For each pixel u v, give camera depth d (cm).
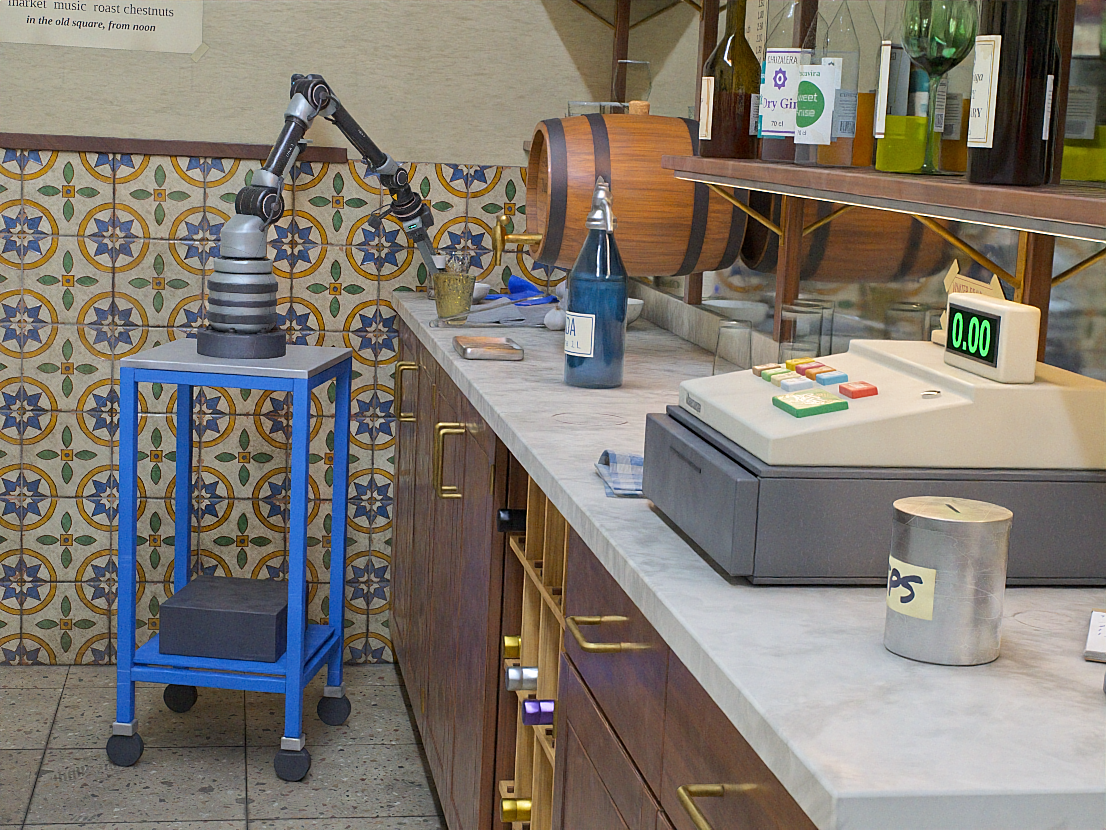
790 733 122.0
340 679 388.3
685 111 358.9
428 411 357.0
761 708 127.3
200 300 415.0
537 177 321.7
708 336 333.8
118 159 406.9
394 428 427.6
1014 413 163.5
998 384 163.5
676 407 192.0
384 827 335.5
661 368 306.7
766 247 302.9
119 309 412.1
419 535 369.1
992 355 165.0
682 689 155.9
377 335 423.3
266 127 411.4
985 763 117.9
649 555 171.2
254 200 357.7
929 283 232.0
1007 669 139.4
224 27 406.3
